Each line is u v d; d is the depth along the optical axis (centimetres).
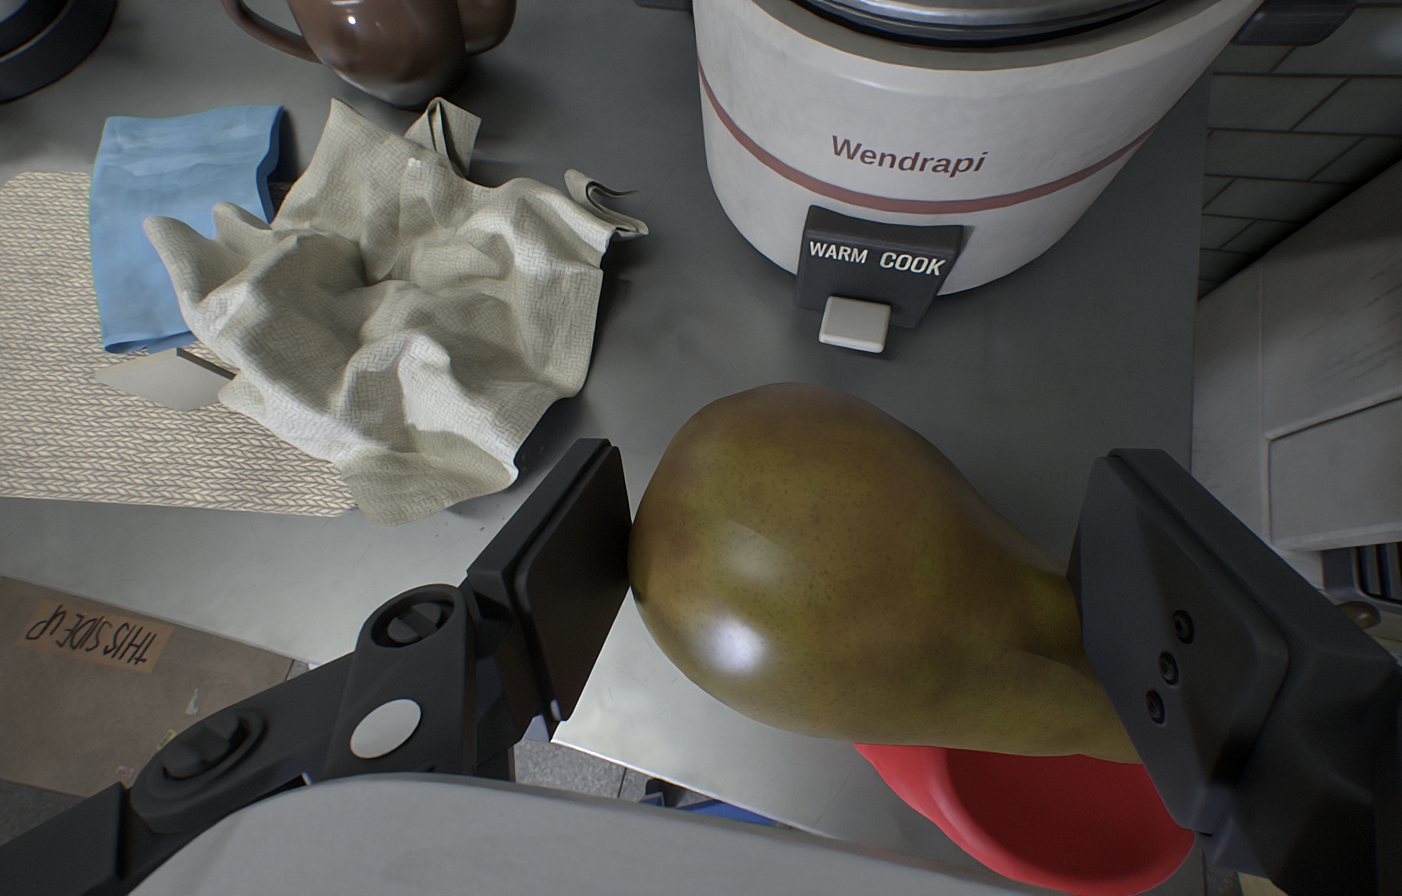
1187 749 6.7
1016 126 21.7
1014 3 18.5
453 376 30.8
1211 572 6.4
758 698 8.5
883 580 7.8
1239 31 24.7
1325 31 24.1
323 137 36.8
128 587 34.9
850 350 35.2
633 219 36.6
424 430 33.1
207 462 36.5
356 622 32.9
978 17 18.8
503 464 33.0
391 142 36.6
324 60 40.7
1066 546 30.4
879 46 21.0
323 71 47.4
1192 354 33.0
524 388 32.7
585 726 29.9
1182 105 38.2
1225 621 6.0
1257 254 63.5
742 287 37.3
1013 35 19.4
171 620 34.1
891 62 20.7
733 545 8.1
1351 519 45.0
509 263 35.8
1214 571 6.4
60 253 43.0
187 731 6.7
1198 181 36.4
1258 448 54.3
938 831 27.0
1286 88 48.4
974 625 8.4
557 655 8.4
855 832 27.3
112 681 119.8
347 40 38.5
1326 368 49.9
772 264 37.7
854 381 34.5
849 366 34.8
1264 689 5.7
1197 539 6.8
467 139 40.5
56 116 48.2
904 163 23.7
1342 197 55.8
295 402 29.1
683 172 40.8
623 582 11.0
